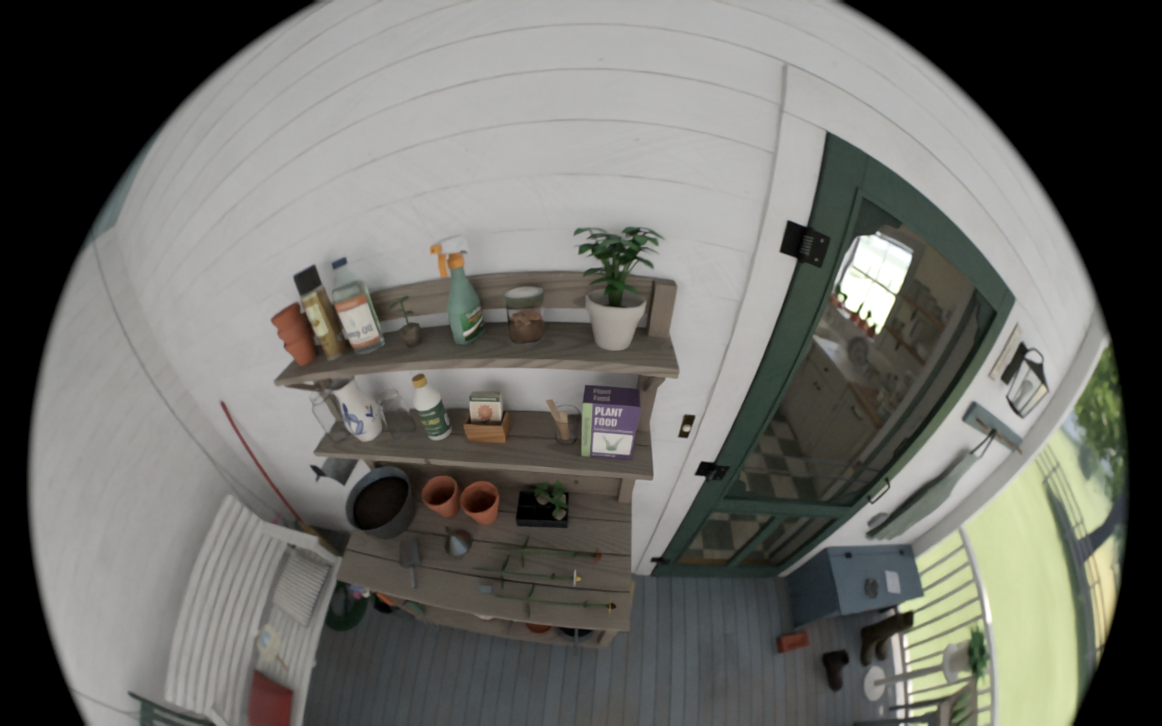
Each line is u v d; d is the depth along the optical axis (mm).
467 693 1391
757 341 603
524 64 182
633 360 544
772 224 384
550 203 430
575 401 831
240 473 1275
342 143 247
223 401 857
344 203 370
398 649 1500
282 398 858
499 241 497
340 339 584
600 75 206
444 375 789
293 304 512
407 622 1605
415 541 1005
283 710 765
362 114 203
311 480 1353
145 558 484
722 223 419
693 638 1587
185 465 818
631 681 1457
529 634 1470
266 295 507
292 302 551
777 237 402
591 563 983
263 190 254
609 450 745
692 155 320
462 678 1440
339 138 234
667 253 493
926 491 861
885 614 1507
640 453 781
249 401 865
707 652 1532
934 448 720
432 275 551
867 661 1298
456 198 414
